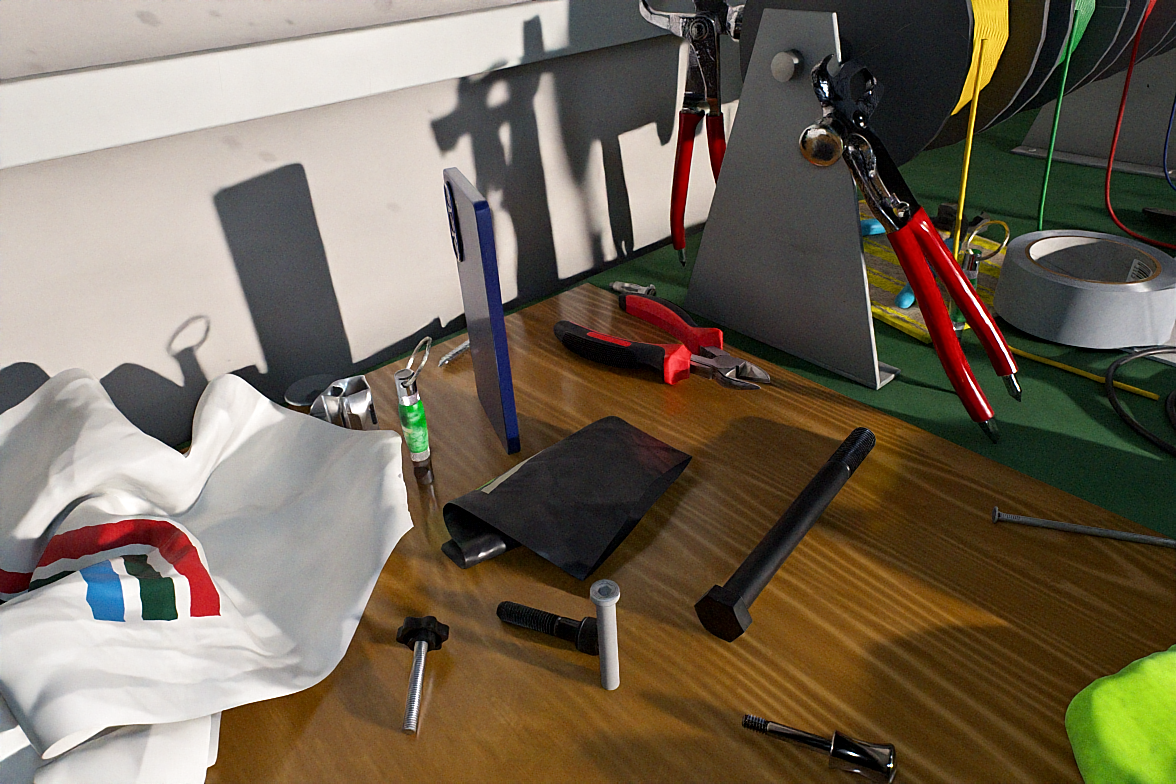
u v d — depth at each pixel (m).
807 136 0.434
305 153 0.530
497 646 0.367
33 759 0.308
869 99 0.467
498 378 0.458
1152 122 0.856
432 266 0.629
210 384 0.458
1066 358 0.554
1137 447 0.467
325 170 0.544
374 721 0.337
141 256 0.489
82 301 0.477
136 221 0.480
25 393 0.476
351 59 0.509
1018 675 0.339
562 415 0.527
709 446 0.489
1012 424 0.492
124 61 0.446
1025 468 0.456
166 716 0.297
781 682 0.342
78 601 0.310
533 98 0.633
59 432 0.415
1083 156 0.914
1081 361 0.550
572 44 0.616
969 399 0.467
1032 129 0.949
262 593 0.400
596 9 0.619
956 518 0.422
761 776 0.307
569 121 0.665
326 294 0.579
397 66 0.531
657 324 0.623
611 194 0.728
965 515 0.424
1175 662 0.326
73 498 0.396
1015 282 0.579
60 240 0.458
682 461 0.454
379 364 0.602
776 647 0.358
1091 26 0.596
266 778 0.318
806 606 0.377
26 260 0.451
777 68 0.484
